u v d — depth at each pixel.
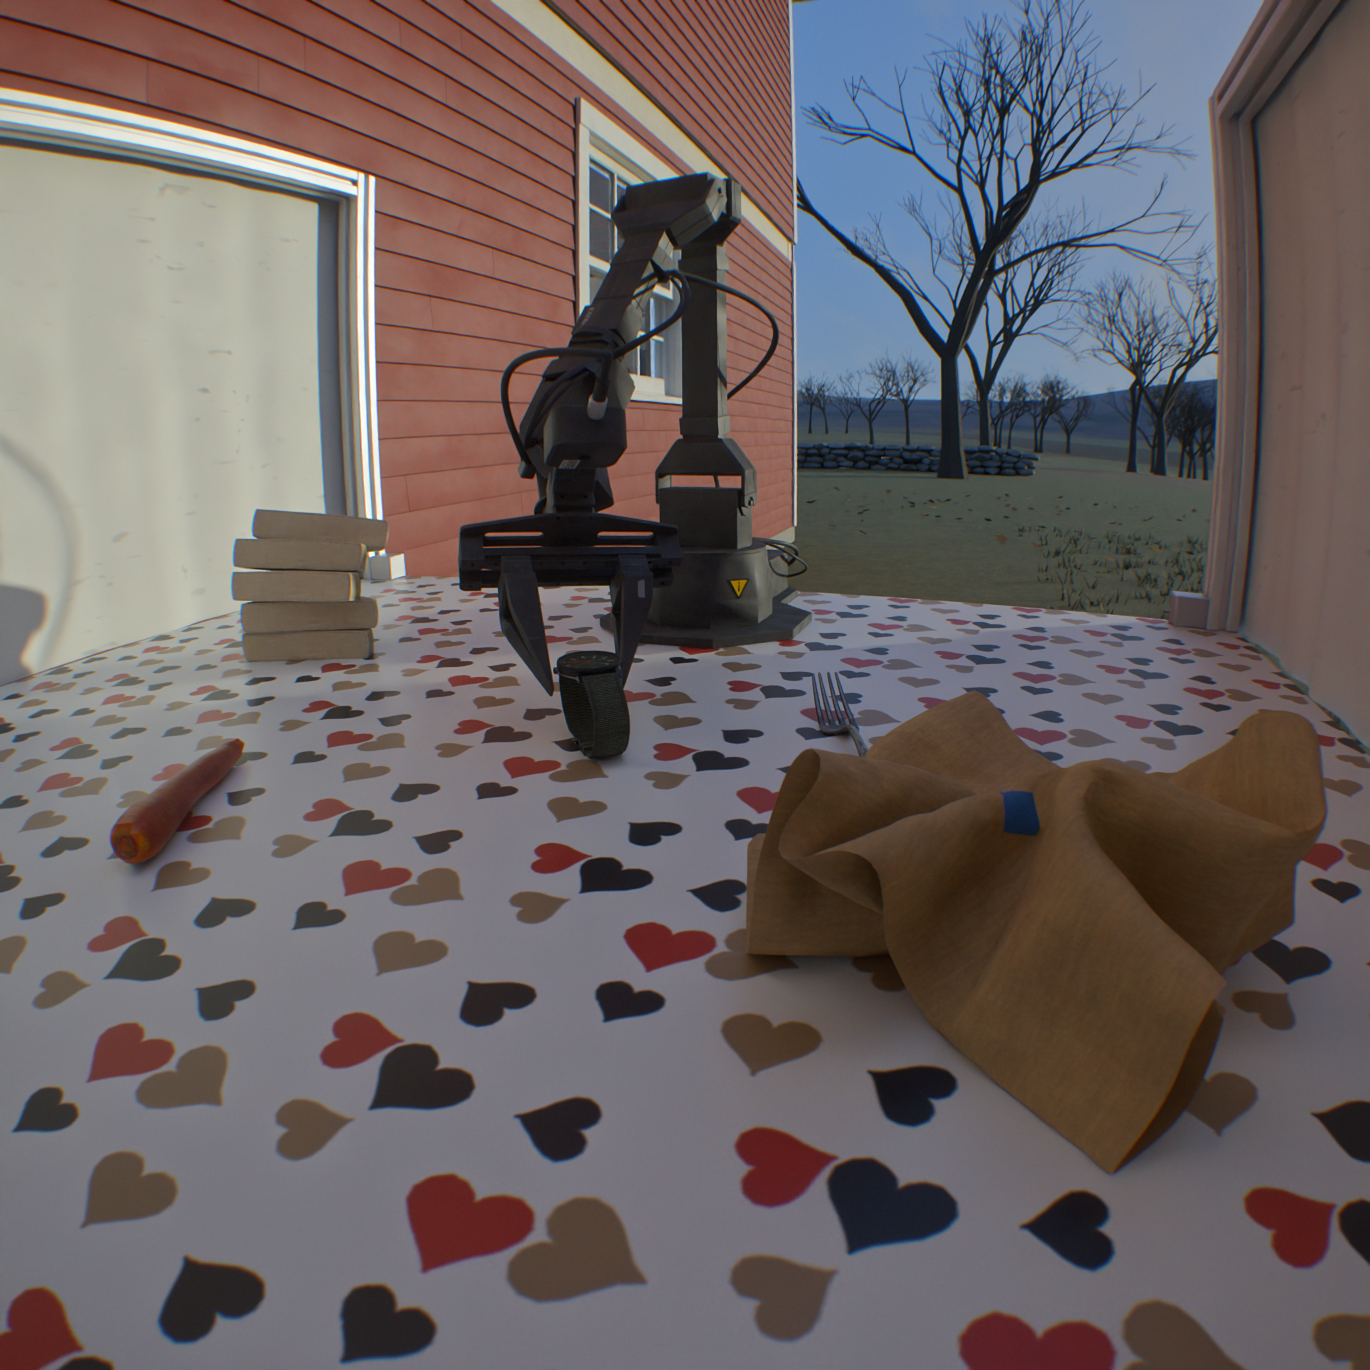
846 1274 0.181
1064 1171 0.207
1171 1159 0.205
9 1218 0.164
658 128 3.604
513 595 0.526
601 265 3.274
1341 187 0.499
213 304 0.910
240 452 1.004
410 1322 0.163
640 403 3.744
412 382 2.143
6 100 0.532
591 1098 0.246
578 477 0.553
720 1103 0.245
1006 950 0.246
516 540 0.563
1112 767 0.257
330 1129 0.224
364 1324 0.160
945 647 0.789
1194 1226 0.180
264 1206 0.191
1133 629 0.870
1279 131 0.630
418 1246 0.186
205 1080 0.237
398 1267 0.178
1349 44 0.427
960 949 0.283
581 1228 0.196
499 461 2.633
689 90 3.853
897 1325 0.165
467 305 2.346
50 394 0.720
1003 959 0.246
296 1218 0.189
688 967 0.317
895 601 1.004
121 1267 0.160
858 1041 0.272
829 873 0.265
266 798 0.462
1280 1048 0.242
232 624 0.952
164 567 0.908
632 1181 0.214
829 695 0.647
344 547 0.753
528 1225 0.196
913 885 0.258
